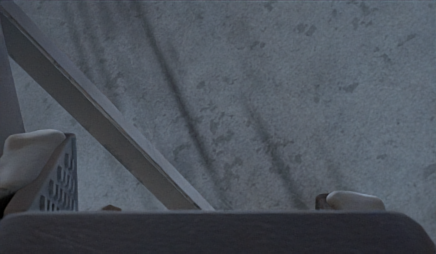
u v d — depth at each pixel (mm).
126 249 59
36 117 1890
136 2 1953
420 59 1475
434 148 1362
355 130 1455
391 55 1510
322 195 191
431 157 1356
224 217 65
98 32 1957
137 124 1722
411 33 1517
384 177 1376
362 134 1444
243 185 1504
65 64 667
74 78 666
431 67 1454
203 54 1746
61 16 2063
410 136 1396
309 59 1598
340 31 1601
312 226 64
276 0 1732
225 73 1684
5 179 154
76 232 62
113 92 1813
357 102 1487
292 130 1521
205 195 1532
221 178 1537
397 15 1556
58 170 168
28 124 1889
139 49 1853
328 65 1567
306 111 1530
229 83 1663
